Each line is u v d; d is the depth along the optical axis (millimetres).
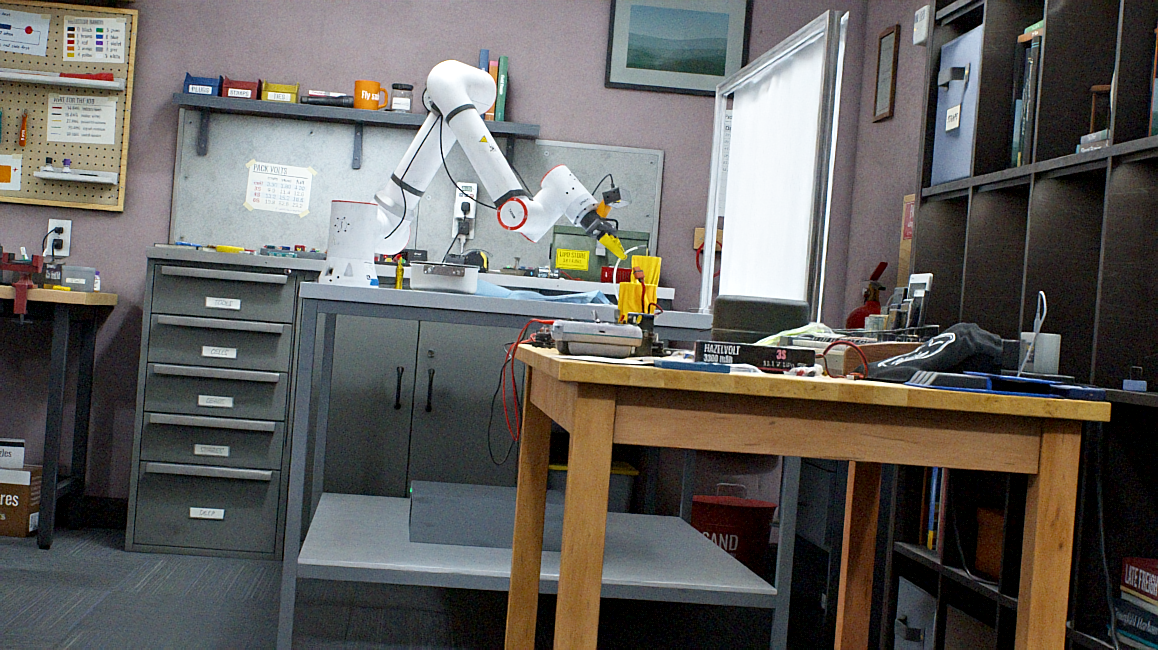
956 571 3435
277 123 6246
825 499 4581
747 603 4272
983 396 2592
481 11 6311
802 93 4699
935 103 3866
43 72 6160
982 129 3515
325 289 4162
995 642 3174
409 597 5256
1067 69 3167
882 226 5974
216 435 5742
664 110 6369
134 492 5723
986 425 2630
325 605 5005
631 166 6352
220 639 4397
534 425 3649
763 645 4917
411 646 4502
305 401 4170
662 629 5047
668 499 6384
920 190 3866
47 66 6164
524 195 4659
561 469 5874
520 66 6324
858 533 3708
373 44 6280
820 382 2572
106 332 6213
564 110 6339
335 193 6266
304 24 6260
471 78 4784
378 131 6276
